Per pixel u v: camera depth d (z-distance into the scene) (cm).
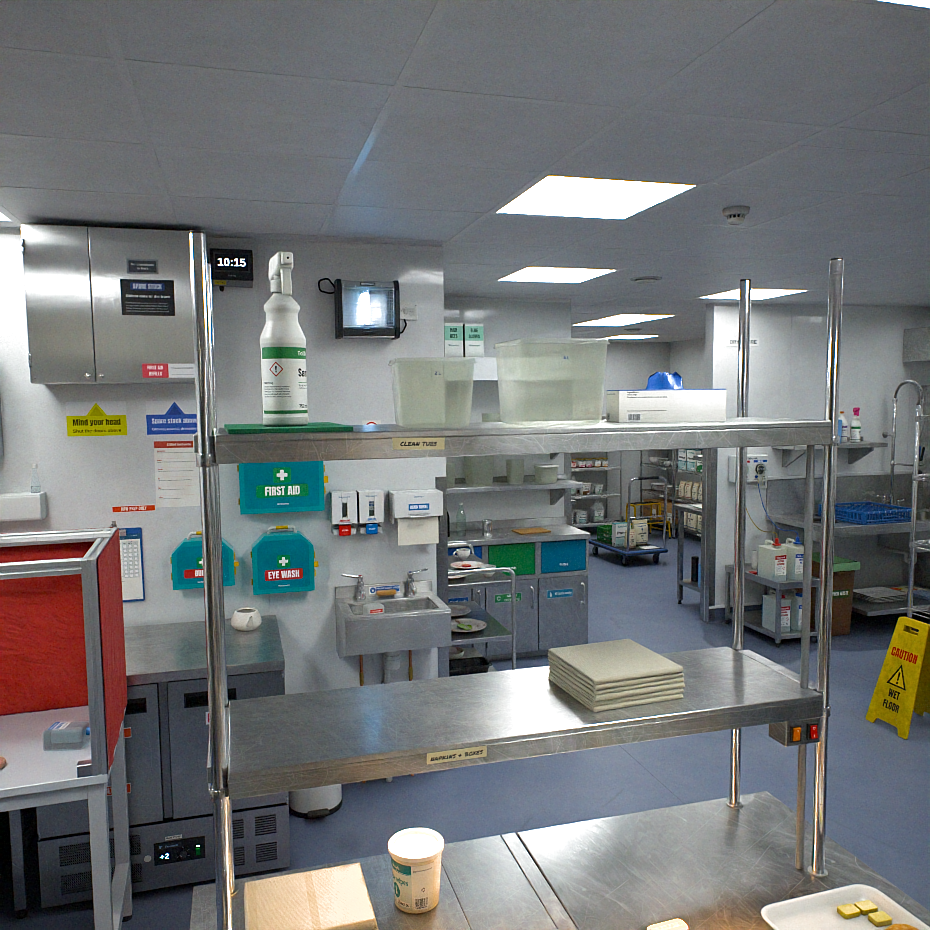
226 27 156.7
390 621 359.0
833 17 155.6
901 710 447.2
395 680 400.6
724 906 157.7
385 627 358.6
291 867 327.5
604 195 293.2
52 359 323.6
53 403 347.7
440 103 198.3
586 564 584.3
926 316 699.4
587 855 175.4
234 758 136.6
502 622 570.3
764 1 148.7
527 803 376.3
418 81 184.5
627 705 156.8
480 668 478.5
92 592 231.4
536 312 601.9
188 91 189.2
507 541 563.3
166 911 300.6
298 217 322.4
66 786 233.8
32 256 318.5
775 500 671.3
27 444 346.4
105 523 357.6
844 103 202.0
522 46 166.5
